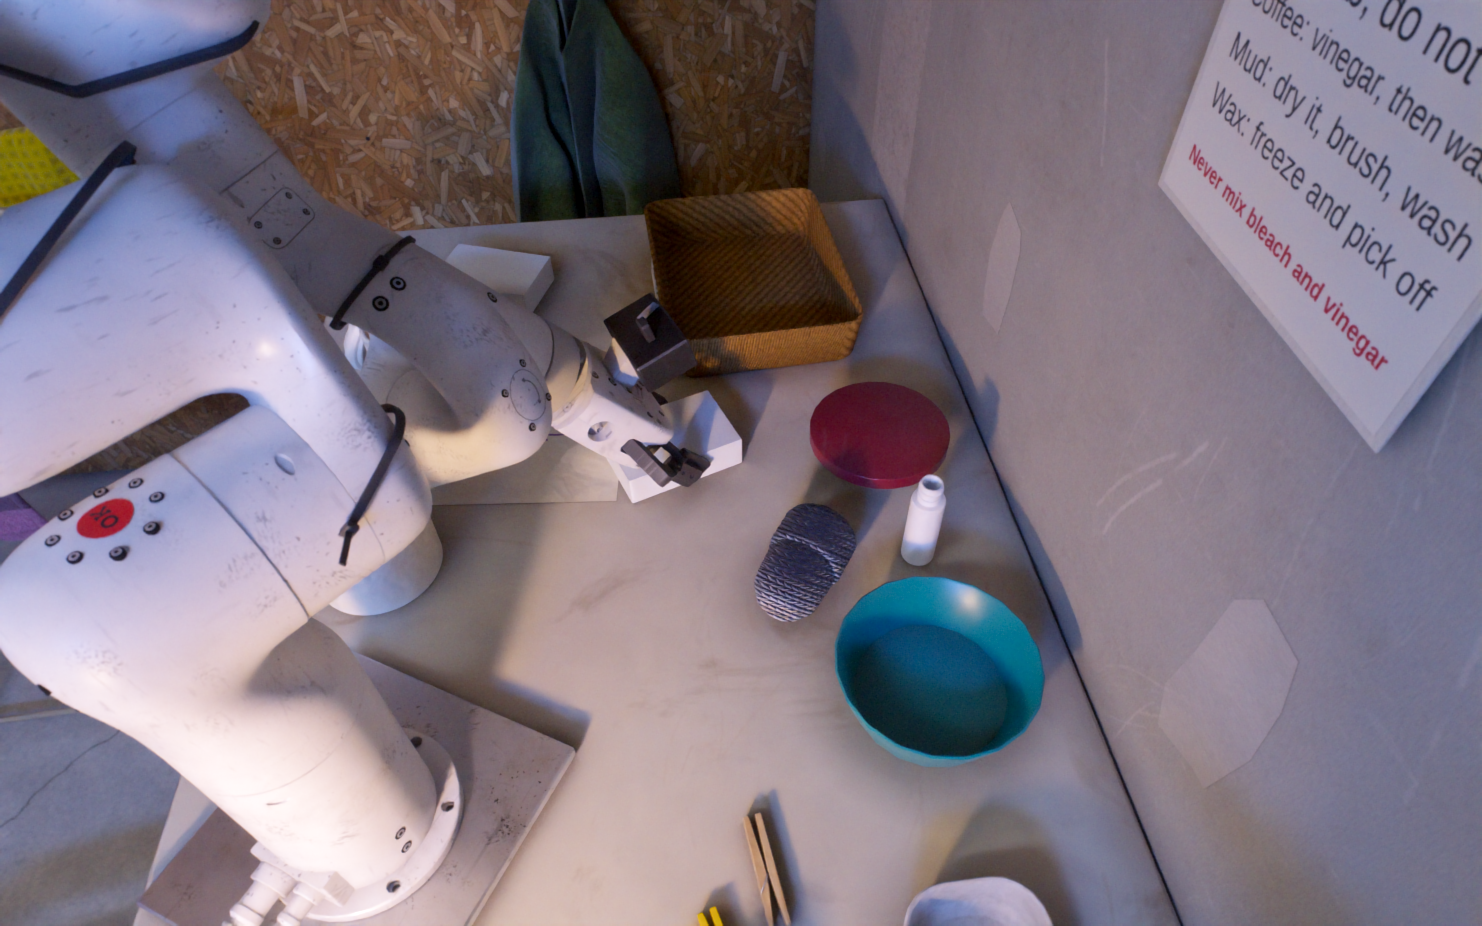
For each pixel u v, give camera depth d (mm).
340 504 390
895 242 1066
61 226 328
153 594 347
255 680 402
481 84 1490
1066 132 622
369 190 1602
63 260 330
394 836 538
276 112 1480
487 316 516
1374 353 355
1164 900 572
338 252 469
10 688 1663
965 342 878
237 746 408
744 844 594
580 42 1386
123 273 339
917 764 631
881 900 571
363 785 491
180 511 359
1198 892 544
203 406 1912
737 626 707
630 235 1072
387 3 1381
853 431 792
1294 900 453
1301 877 446
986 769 629
